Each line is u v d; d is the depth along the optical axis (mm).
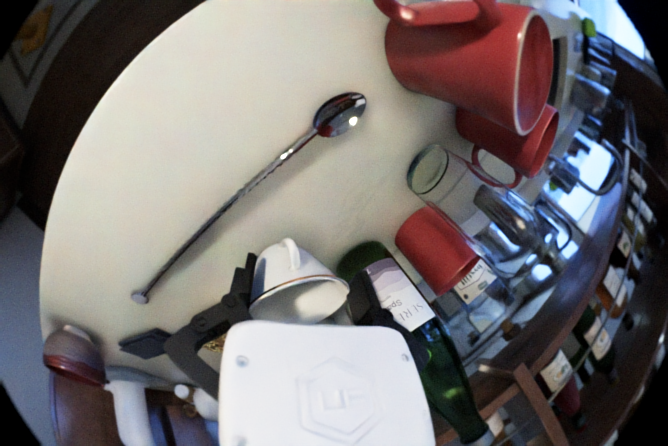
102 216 98
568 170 327
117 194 97
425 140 186
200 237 153
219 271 187
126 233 117
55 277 84
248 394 57
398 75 123
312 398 63
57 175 447
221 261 180
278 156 140
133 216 113
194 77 83
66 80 246
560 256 220
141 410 215
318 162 157
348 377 76
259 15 74
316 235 210
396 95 142
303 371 73
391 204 229
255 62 93
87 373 92
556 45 182
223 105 102
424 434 53
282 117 123
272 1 70
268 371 68
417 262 244
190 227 144
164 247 142
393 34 97
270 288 133
